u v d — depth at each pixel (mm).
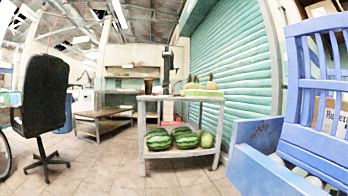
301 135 102
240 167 149
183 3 3588
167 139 1115
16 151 482
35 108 494
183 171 1155
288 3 455
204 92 1083
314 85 85
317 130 78
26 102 397
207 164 1287
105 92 2771
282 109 704
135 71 3517
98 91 2695
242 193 130
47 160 661
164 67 1082
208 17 1813
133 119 3575
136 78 3536
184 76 3630
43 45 2022
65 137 1518
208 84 1158
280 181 78
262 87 879
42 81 541
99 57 3211
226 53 1411
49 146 1056
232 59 1285
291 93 125
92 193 636
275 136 195
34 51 1674
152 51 3576
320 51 68
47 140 1187
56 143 1220
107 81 3363
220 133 1130
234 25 1176
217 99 1090
